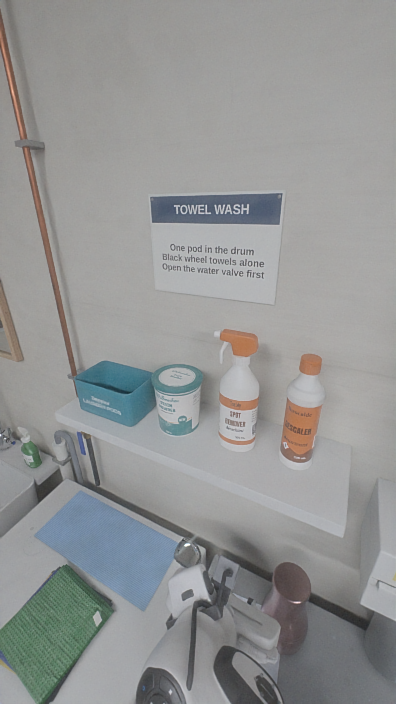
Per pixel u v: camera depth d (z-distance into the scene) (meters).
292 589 0.650
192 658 0.346
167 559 0.897
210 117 0.521
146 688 0.336
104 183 0.666
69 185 0.711
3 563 0.895
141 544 0.937
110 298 0.791
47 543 0.944
